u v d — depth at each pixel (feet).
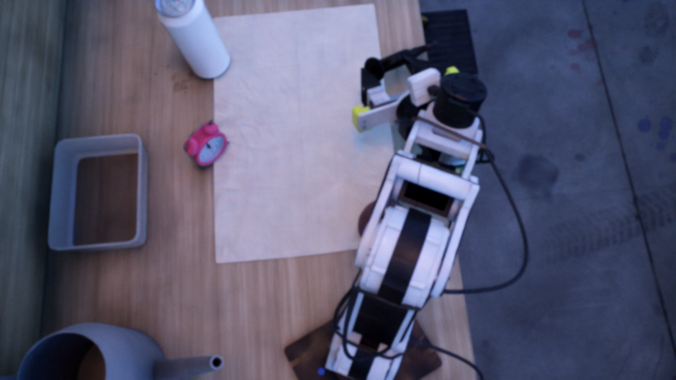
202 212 2.751
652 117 6.111
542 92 6.215
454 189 1.593
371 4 3.114
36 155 2.673
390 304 1.565
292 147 2.851
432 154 2.280
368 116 2.479
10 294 2.365
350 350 2.017
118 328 2.278
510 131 6.072
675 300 5.500
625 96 6.192
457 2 6.588
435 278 1.504
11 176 2.449
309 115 2.906
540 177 5.906
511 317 5.461
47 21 2.897
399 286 1.509
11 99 2.502
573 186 5.872
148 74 2.991
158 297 2.624
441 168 2.060
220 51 2.824
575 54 6.361
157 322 2.588
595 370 5.303
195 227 2.727
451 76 2.226
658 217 5.762
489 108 6.159
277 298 2.618
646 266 5.606
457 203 1.651
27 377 2.095
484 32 6.459
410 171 1.608
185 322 2.587
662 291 5.528
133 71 2.997
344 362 2.031
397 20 3.083
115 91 2.961
